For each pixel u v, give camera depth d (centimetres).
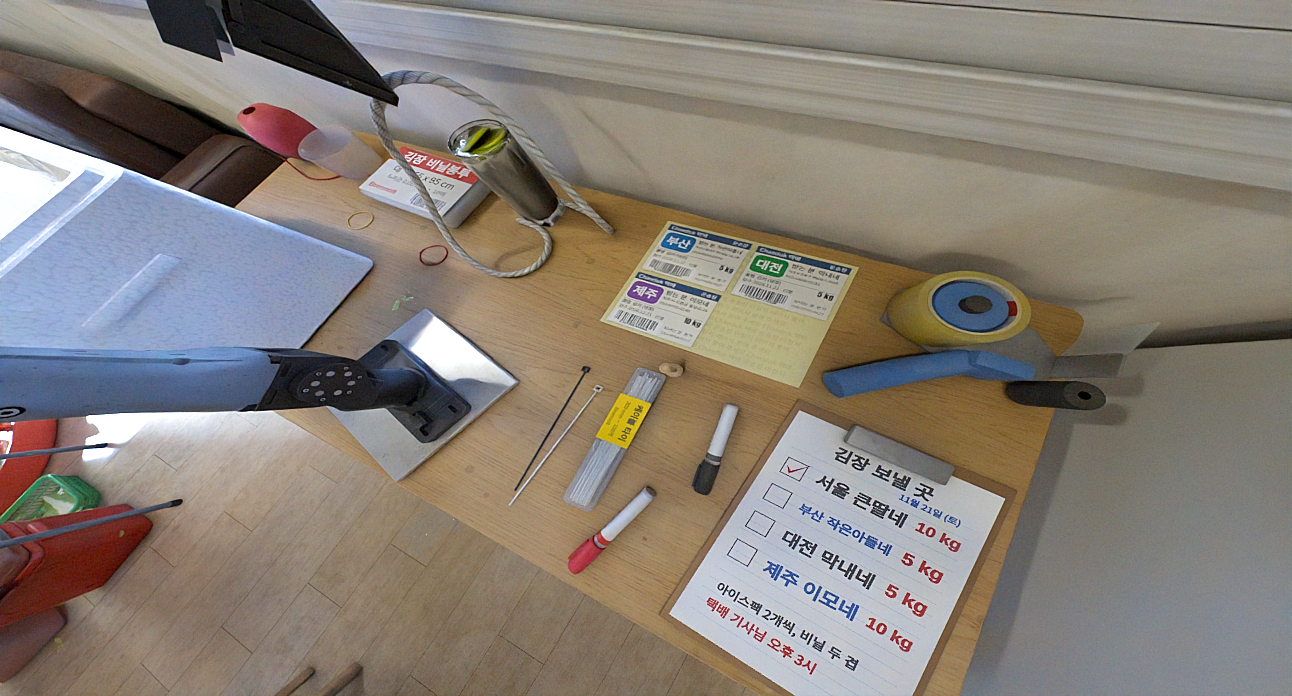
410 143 56.3
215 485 115.8
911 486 28.8
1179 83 15.3
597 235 42.2
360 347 41.3
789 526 29.0
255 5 17.3
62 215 24.1
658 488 31.7
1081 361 28.4
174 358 19.1
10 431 133.6
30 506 119.3
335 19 31.2
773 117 25.1
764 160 29.8
